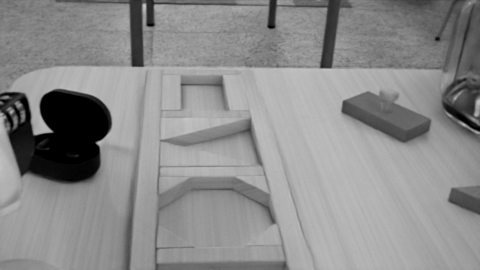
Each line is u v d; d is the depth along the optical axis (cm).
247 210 42.3
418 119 54.6
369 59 264.9
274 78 64.3
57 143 46.7
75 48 258.4
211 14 308.8
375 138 53.8
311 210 43.7
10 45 257.6
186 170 44.3
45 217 41.4
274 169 45.0
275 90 61.7
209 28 289.8
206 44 270.8
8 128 30.3
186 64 249.3
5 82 225.1
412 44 284.8
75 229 40.5
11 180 20.1
